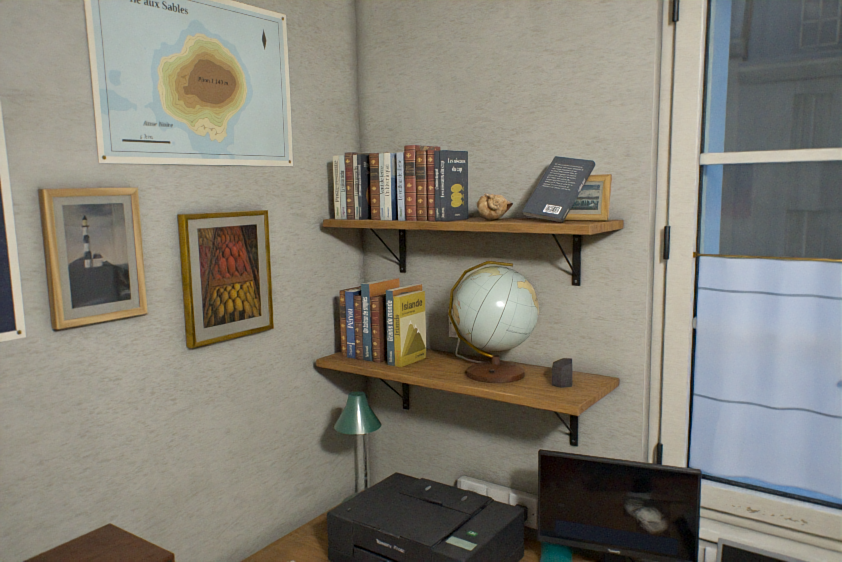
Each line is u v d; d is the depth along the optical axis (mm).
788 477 1567
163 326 1600
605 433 1779
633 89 1624
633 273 1682
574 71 1700
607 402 1765
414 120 1993
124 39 1471
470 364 1884
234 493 1812
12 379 1336
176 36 1572
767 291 1533
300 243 1945
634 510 1605
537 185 1669
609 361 1747
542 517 1690
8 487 1345
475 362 1898
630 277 1687
